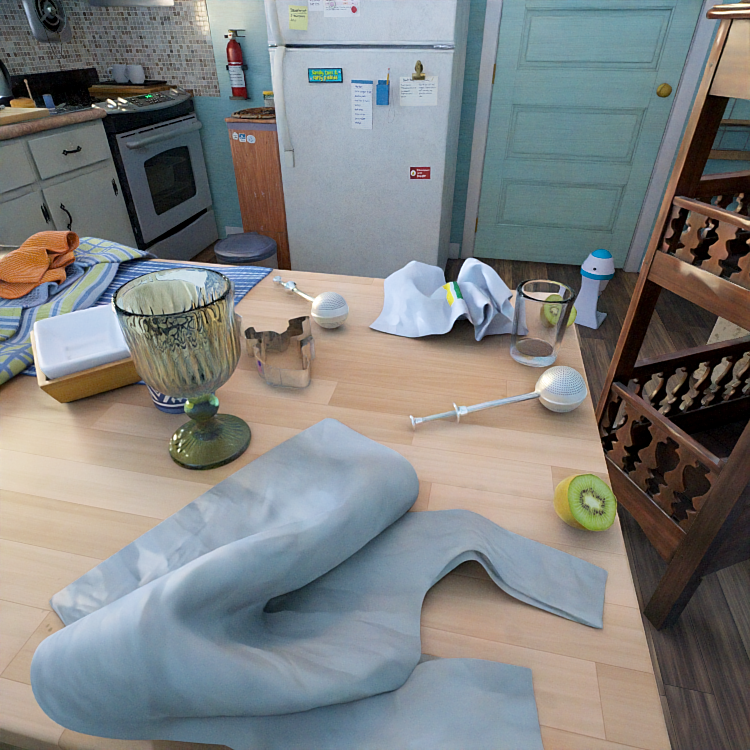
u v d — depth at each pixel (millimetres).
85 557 367
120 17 2855
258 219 2515
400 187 2230
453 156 2559
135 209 2601
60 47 2786
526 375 560
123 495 416
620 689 294
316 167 2259
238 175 2410
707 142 926
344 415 502
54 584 350
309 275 785
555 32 2491
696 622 1250
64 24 2760
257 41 2783
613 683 297
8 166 1913
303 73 2057
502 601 339
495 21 2498
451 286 621
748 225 847
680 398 1398
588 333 2431
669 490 1122
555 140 2754
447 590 346
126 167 2481
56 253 742
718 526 1010
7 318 610
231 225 3442
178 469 440
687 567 1105
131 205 2592
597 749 270
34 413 504
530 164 2841
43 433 480
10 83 2381
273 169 2358
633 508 1233
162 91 2804
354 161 2209
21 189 1991
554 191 2899
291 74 2068
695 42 2382
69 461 449
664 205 989
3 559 366
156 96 2706
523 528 389
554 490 421
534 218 3005
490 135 2802
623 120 2636
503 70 2620
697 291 959
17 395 529
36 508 405
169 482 428
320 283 760
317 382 548
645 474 1182
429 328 602
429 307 609
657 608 1216
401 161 2168
